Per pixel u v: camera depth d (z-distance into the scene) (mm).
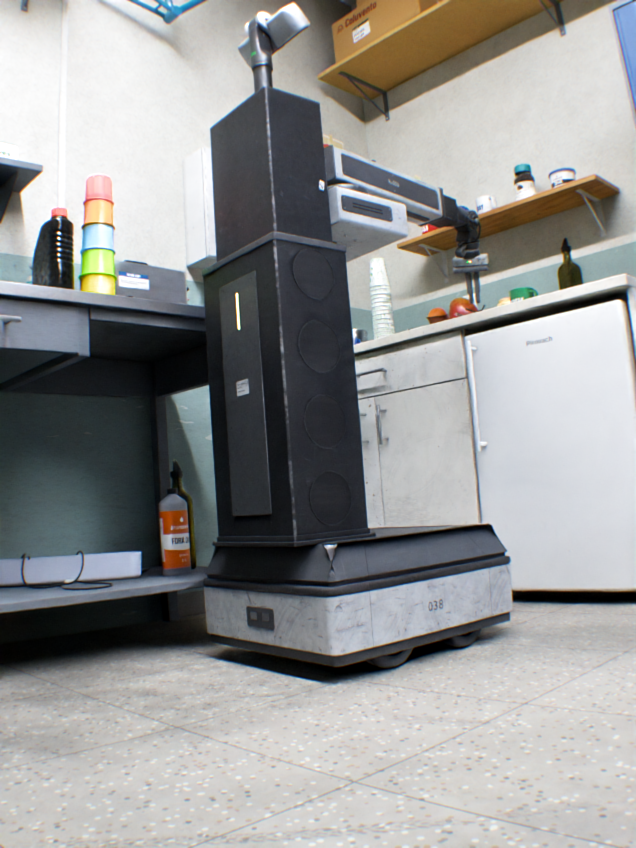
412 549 1598
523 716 1102
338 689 1386
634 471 1950
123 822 807
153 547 2465
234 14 3025
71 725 1223
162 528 2070
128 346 2240
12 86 2310
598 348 2036
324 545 1480
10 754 1064
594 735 971
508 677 1352
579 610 1977
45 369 1886
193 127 2801
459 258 2356
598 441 2032
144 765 1008
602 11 2585
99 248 1855
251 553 1687
